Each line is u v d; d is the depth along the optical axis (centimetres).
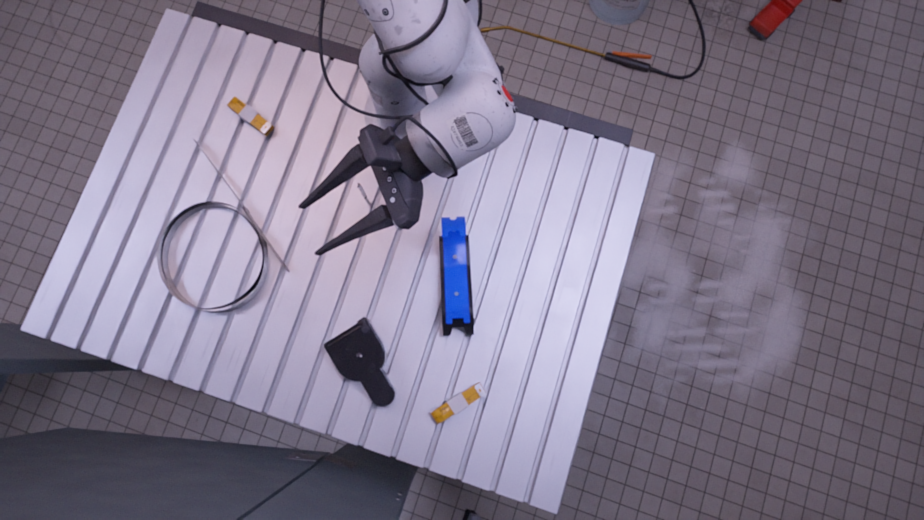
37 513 72.1
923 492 158.6
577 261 97.5
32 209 176.6
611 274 97.0
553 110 102.8
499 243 98.4
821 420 162.4
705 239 172.2
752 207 173.9
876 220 172.7
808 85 180.9
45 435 123.1
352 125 102.5
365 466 128.0
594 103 180.7
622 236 98.2
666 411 163.3
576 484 160.0
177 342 95.8
